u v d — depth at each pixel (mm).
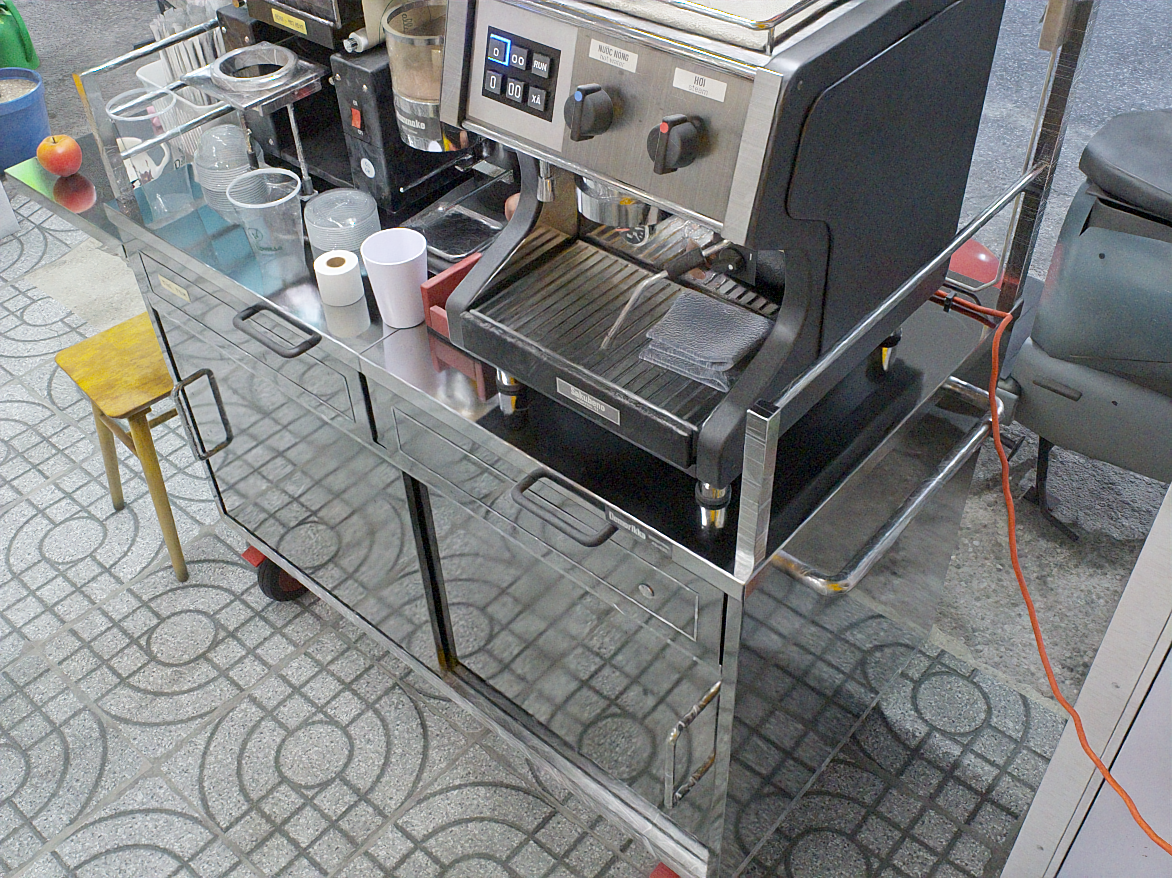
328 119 1805
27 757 2054
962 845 1871
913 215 1201
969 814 1910
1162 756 1297
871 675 1731
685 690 1394
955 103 1158
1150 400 2105
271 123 1731
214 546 2414
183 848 1915
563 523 1255
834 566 1352
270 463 1864
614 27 990
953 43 1091
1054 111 1285
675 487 1239
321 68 1565
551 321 1258
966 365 1395
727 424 1105
